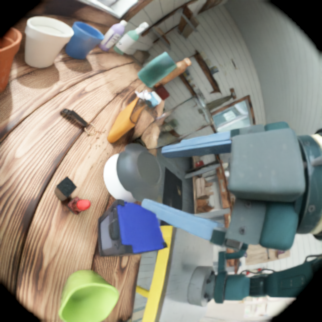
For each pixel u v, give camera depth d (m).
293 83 0.634
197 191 2.252
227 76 1.576
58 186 0.098
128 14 0.275
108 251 0.113
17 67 0.085
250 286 0.134
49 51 0.110
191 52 1.387
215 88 1.806
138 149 0.199
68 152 0.171
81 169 0.175
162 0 0.272
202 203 1.965
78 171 0.169
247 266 1.090
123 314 0.092
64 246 0.106
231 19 0.741
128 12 0.263
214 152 0.112
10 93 0.083
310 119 0.604
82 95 0.217
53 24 0.085
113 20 0.264
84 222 0.145
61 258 0.093
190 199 2.405
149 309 0.134
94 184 0.185
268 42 0.572
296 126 0.957
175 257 0.227
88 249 0.129
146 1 0.225
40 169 0.119
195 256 0.292
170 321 0.111
